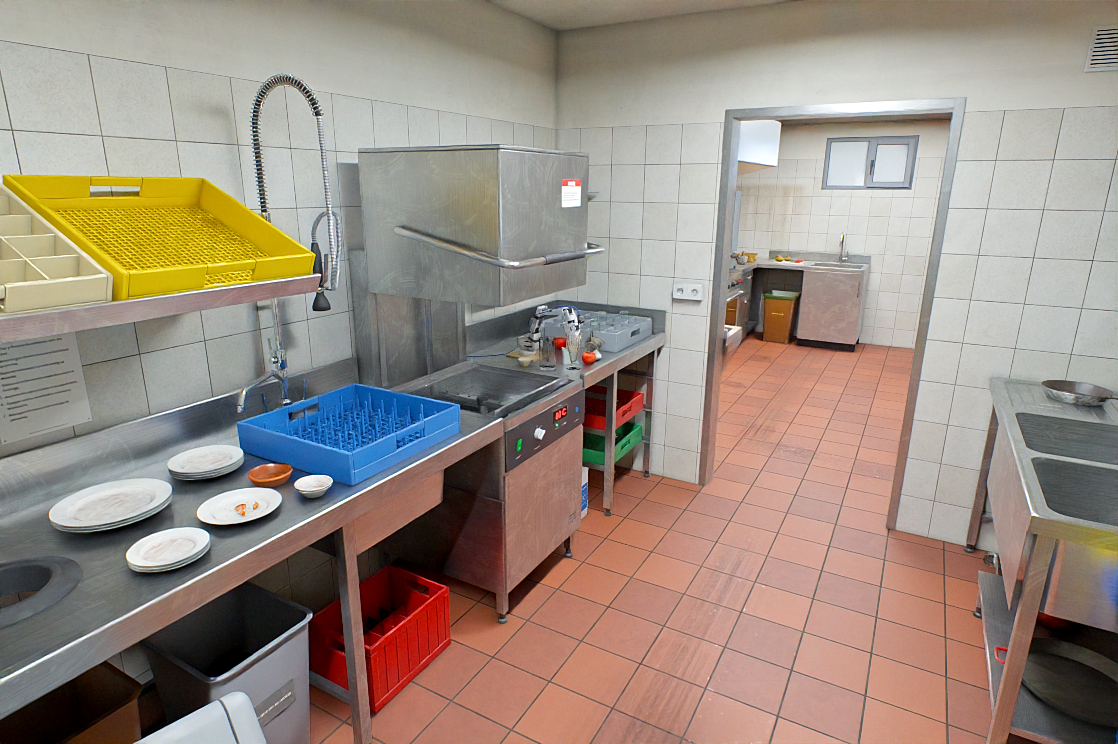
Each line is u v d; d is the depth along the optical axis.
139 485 1.760
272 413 2.142
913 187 6.835
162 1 1.832
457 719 2.143
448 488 2.555
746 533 3.313
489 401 2.745
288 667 1.805
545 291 2.464
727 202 3.404
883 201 7.002
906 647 2.495
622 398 3.875
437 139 2.905
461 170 2.178
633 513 3.508
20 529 1.594
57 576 1.376
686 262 3.578
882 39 2.896
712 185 3.412
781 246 7.627
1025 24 2.644
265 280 1.665
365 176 2.394
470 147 2.139
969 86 2.781
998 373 2.972
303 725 1.903
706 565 3.029
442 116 2.913
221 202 1.902
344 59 2.404
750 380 5.960
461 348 3.111
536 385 2.976
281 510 1.696
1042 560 1.731
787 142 7.336
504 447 2.378
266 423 2.127
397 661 2.221
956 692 2.273
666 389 3.815
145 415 1.952
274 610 1.933
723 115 3.304
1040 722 1.901
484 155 2.120
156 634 1.801
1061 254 2.759
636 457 4.023
